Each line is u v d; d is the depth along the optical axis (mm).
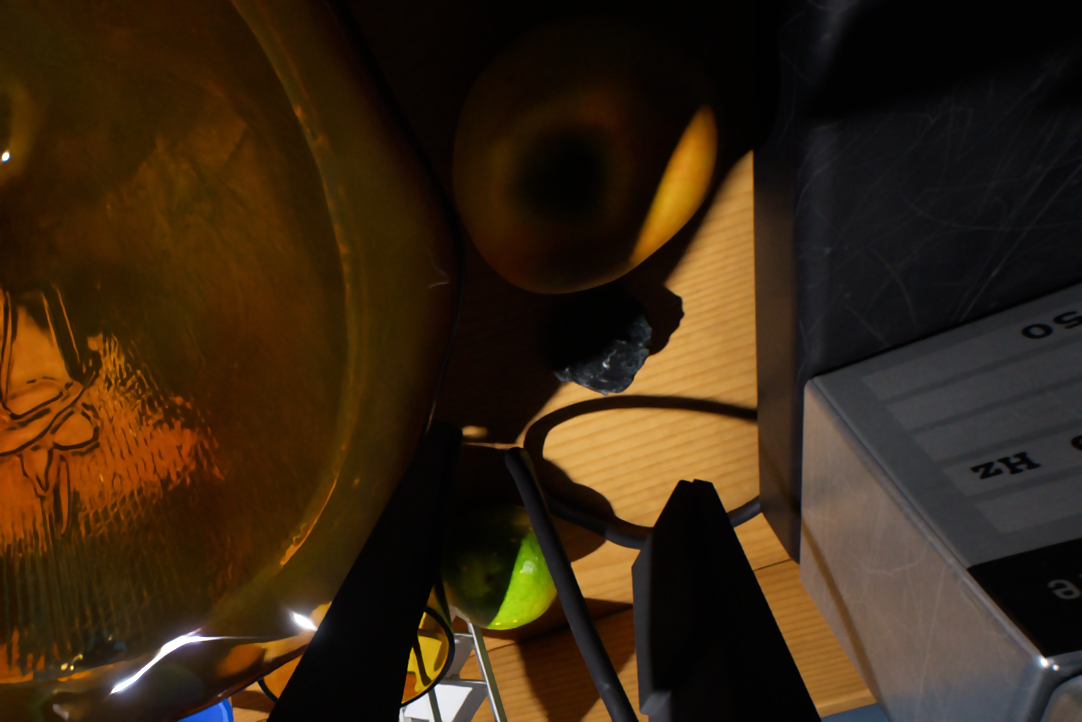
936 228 267
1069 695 222
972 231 269
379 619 108
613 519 416
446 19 261
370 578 113
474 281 322
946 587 251
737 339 349
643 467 394
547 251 244
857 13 225
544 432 375
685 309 337
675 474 398
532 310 332
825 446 300
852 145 247
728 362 356
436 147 287
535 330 338
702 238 317
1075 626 225
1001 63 238
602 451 385
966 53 235
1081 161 260
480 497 399
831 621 353
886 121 243
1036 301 284
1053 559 236
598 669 276
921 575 263
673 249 319
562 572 294
